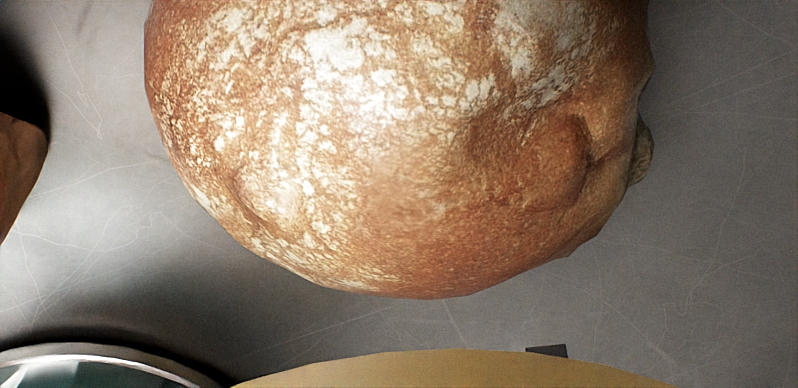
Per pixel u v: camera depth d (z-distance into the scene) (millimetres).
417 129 251
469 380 106
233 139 265
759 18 303
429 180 257
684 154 326
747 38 306
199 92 265
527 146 265
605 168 279
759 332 359
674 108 318
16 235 351
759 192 332
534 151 265
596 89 266
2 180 308
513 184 265
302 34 251
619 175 283
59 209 345
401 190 258
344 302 360
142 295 362
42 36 315
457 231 266
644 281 350
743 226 338
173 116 276
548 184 268
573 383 107
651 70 274
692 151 325
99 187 341
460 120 251
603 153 276
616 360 368
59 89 323
